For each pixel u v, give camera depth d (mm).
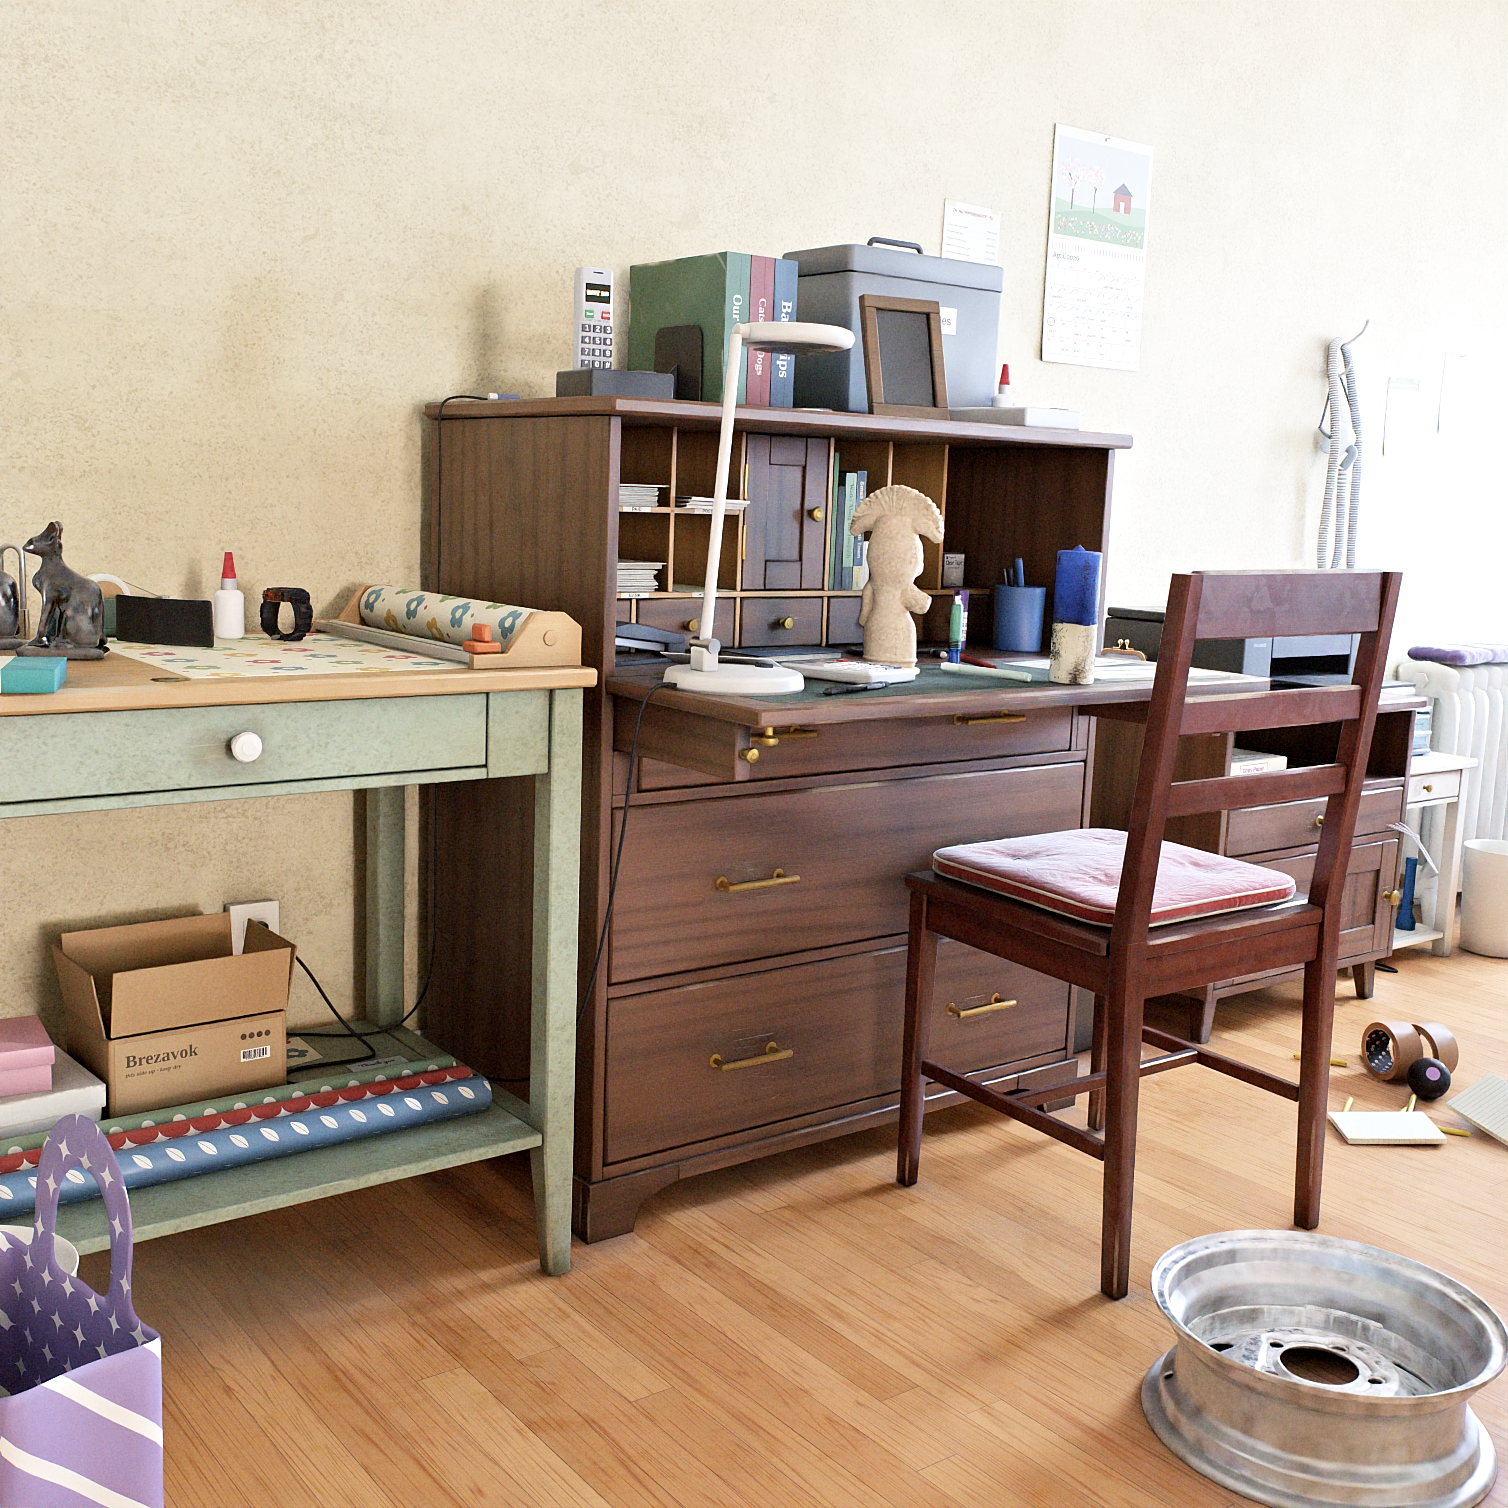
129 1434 1230
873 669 2062
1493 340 4072
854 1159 2451
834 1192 2333
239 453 2236
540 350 2489
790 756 2236
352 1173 1880
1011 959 2158
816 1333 1940
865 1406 1789
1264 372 3547
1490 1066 2976
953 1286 2068
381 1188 2289
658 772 2108
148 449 2163
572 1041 2018
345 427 2321
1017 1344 1932
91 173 2072
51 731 1602
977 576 2772
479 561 2271
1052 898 2106
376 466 2357
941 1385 1837
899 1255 2147
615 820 2079
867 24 2771
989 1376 1860
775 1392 1810
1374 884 3286
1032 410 2414
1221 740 2929
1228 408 3491
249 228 2200
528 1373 1829
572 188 2482
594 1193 2136
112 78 2071
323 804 2383
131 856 2227
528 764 1932
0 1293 1410
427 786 2480
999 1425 1762
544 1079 2006
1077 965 2062
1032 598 2571
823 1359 1882
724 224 2656
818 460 2493
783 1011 2296
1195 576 1875
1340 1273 1913
